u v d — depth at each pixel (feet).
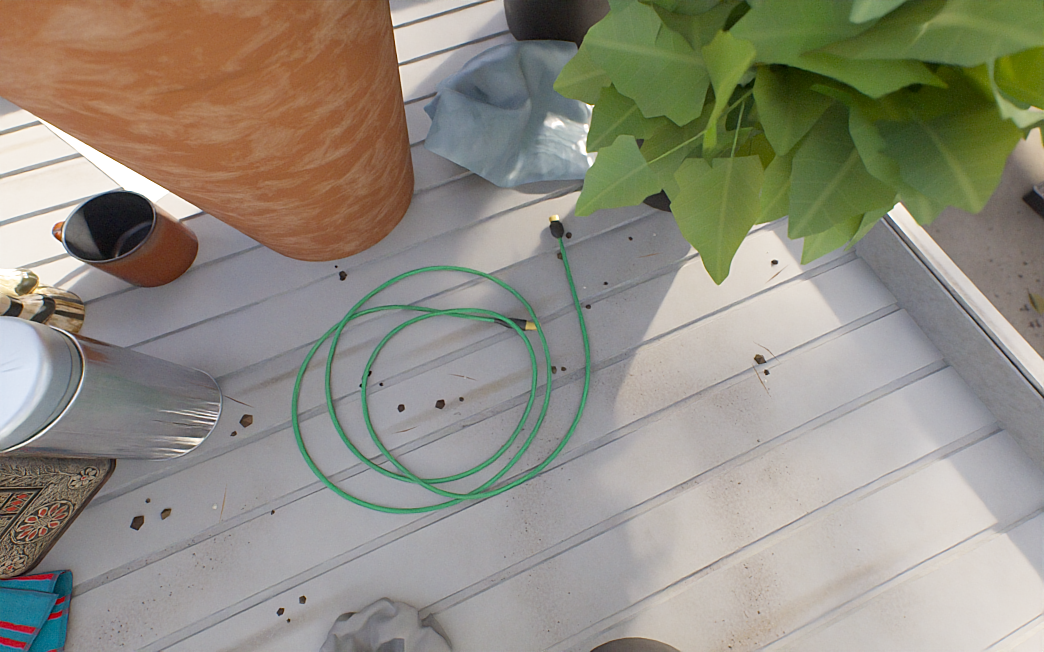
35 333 0.846
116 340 1.336
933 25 0.482
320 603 1.098
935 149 0.558
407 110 1.653
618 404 1.273
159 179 0.937
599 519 1.166
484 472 1.207
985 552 1.145
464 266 1.426
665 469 1.211
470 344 1.336
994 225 4.362
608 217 1.492
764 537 1.163
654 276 1.428
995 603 1.106
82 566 1.129
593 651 1.043
